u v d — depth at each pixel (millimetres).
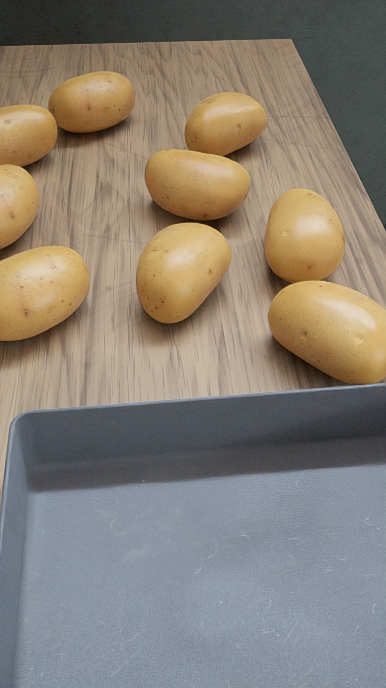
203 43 942
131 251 597
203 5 1485
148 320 533
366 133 1728
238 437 430
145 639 352
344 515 405
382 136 1738
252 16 1509
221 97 687
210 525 400
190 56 909
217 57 907
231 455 435
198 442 429
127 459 431
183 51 921
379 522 402
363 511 407
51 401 472
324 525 400
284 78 860
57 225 625
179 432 420
